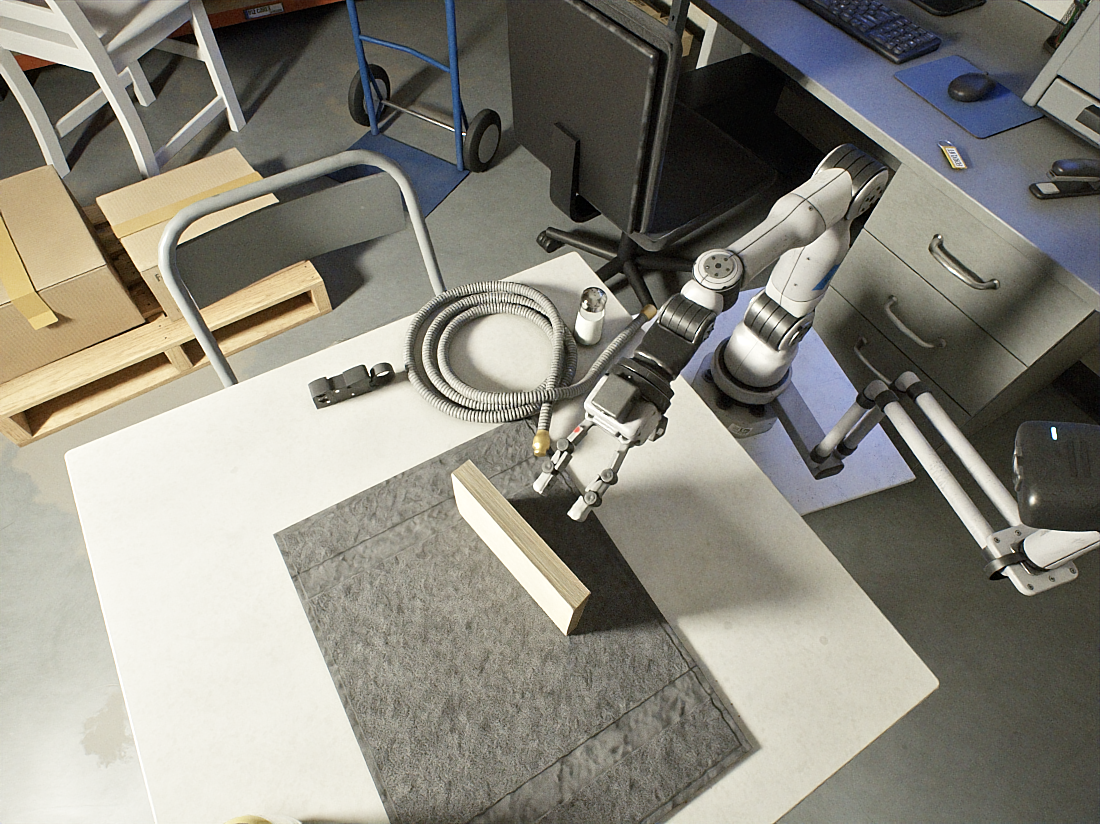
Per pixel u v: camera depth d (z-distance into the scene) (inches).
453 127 84.12
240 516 28.19
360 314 71.93
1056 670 55.30
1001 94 50.63
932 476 26.66
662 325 25.35
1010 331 45.92
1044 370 54.22
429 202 82.04
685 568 28.09
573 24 44.57
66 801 46.24
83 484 28.56
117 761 47.75
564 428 31.56
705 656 26.15
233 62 96.54
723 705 25.03
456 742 23.83
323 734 23.85
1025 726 52.73
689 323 24.56
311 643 25.54
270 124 89.10
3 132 85.04
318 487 29.14
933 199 46.84
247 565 27.05
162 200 62.87
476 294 35.89
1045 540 22.46
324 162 38.29
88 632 52.46
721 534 29.04
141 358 61.63
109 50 66.40
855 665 26.29
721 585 27.78
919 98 49.90
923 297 50.79
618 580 27.47
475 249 78.39
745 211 85.04
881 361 56.94
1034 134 48.20
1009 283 44.61
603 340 34.66
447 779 23.18
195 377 66.23
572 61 46.89
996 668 55.11
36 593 53.85
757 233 25.71
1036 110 49.70
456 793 22.96
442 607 26.44
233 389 31.66
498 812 22.73
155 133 86.67
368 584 26.77
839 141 83.47
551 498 29.34
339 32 102.61
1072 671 55.33
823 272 30.69
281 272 67.84
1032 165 46.09
